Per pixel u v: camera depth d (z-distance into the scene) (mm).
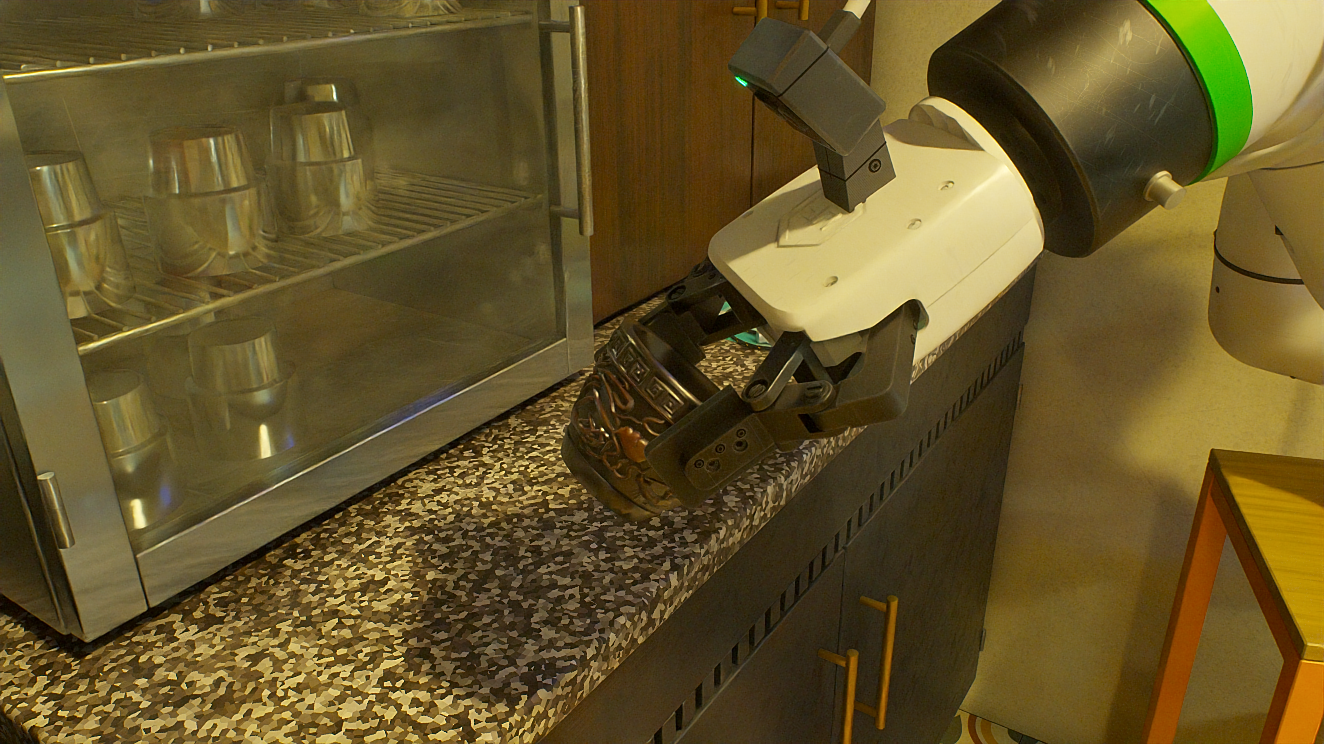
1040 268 1336
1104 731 1527
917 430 1026
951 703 1478
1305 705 800
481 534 639
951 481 1186
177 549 550
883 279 342
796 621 847
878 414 328
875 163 363
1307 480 1005
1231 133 357
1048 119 343
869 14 1301
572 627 553
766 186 1166
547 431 769
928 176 360
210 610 571
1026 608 1528
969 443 1219
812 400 334
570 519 654
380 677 518
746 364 883
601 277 931
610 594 580
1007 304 1230
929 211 346
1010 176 347
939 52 383
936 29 1303
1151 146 348
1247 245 868
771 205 410
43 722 491
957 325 361
